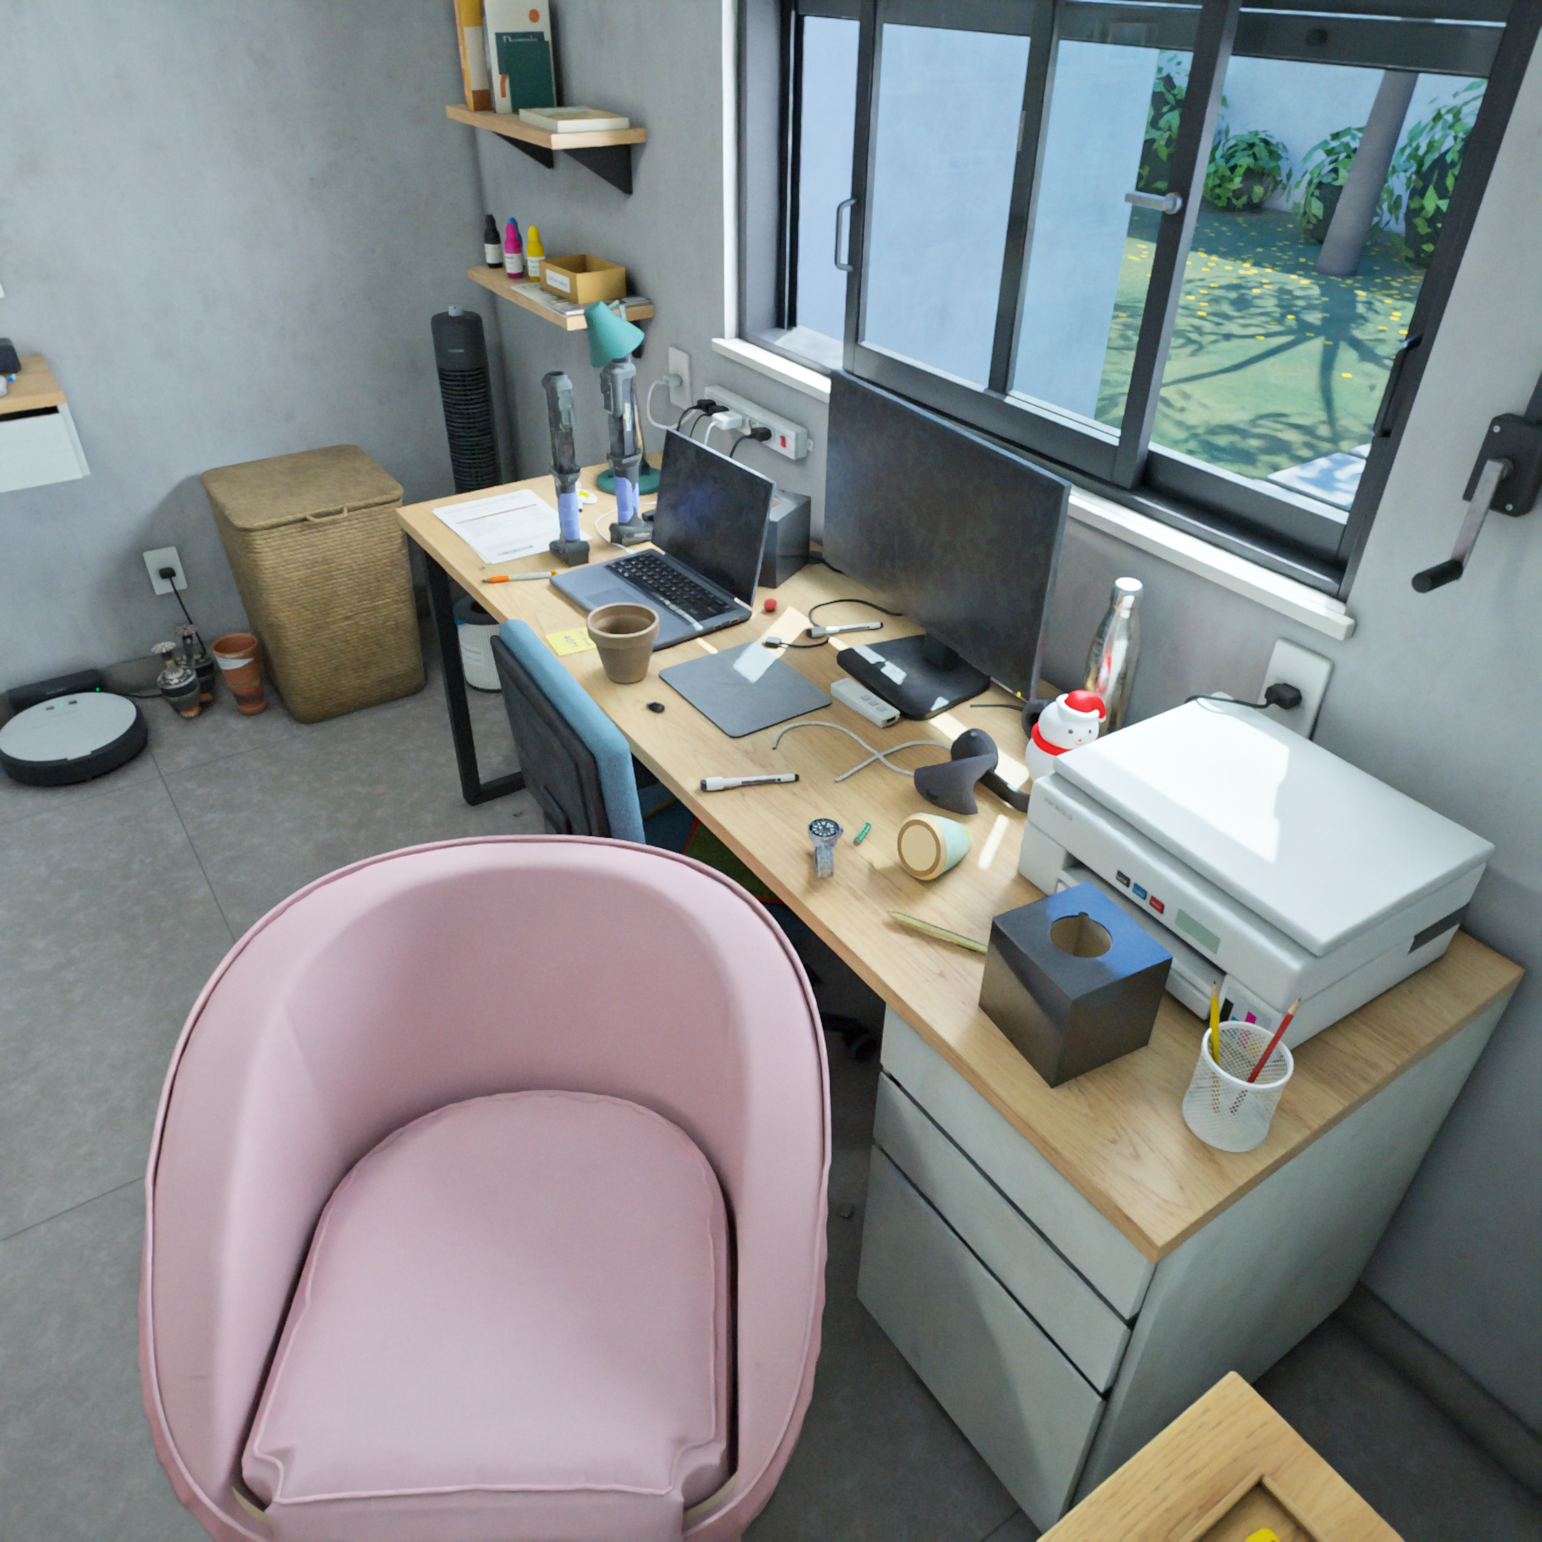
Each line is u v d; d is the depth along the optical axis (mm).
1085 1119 1175
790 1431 1197
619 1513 1167
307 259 2940
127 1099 2094
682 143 2264
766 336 2318
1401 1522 1565
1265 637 1525
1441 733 1368
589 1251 1359
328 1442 1186
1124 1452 1395
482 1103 1548
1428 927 1290
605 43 2377
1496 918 1385
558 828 1738
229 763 2942
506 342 3284
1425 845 1272
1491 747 1325
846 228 3792
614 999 1540
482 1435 1194
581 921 1497
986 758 1549
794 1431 1197
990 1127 1276
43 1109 2074
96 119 2570
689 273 2390
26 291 2648
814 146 3585
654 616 1826
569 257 2616
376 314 3097
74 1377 1692
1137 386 1615
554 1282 1327
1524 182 1124
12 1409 1655
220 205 2779
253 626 3130
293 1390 1232
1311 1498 799
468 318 3021
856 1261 1859
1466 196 1231
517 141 2652
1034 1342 1347
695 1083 1513
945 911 1425
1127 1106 1189
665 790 2080
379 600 3015
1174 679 1674
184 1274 1207
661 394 2646
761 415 2280
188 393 2935
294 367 3046
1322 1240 1449
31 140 2525
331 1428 1196
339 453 3097
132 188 2666
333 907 1399
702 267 2343
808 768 1666
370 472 2992
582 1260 1350
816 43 3427
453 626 2543
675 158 2300
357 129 2864
